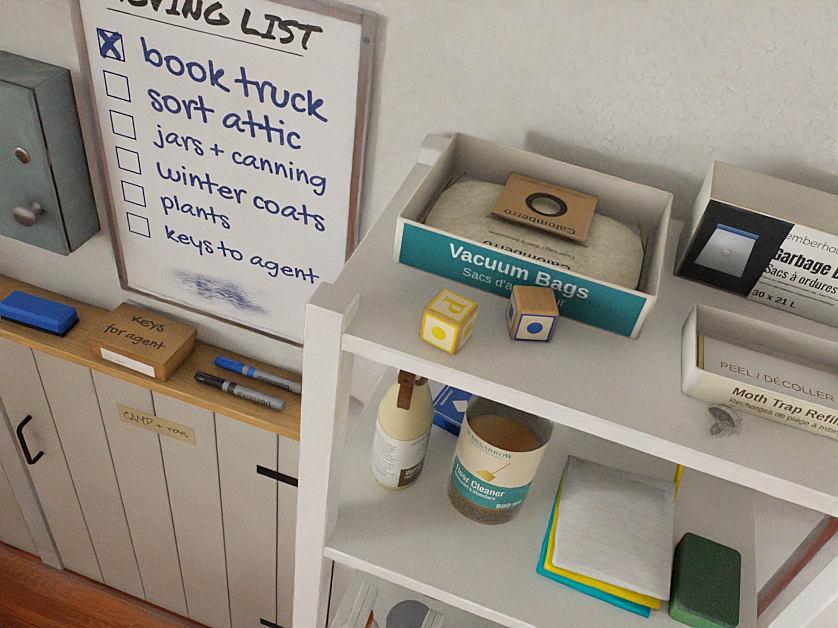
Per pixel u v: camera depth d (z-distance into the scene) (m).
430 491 0.855
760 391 0.552
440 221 0.676
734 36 0.659
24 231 1.019
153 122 0.917
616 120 0.740
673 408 0.564
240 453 1.343
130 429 1.409
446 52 0.752
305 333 0.585
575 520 0.807
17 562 1.948
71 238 1.022
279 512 1.429
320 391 0.625
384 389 0.963
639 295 0.586
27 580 1.917
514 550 0.814
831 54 0.643
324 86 0.811
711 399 0.570
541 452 0.757
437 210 0.692
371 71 0.783
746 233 0.642
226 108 0.870
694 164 0.743
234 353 1.157
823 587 0.602
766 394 0.552
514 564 0.801
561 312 0.622
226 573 1.666
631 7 0.672
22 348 1.351
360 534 0.802
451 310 0.561
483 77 0.756
